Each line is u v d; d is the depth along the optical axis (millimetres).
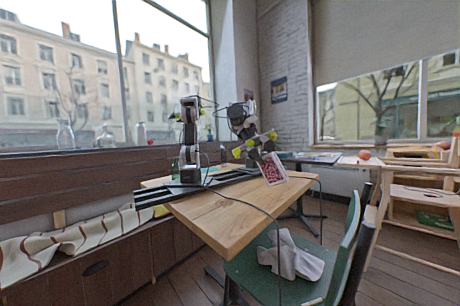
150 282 944
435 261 993
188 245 1099
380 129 1623
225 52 2289
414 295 796
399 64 1602
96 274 726
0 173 757
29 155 855
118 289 790
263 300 423
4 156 796
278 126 2458
